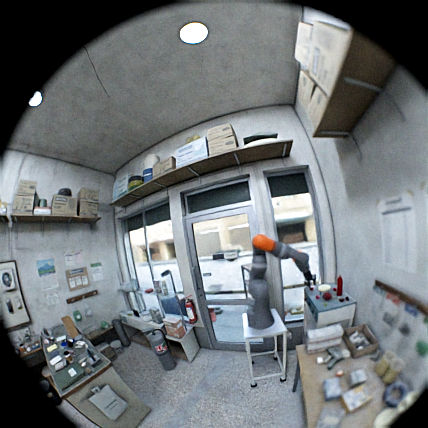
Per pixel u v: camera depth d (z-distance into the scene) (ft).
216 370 4.227
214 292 5.557
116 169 6.659
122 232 7.128
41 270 2.046
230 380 3.630
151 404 2.018
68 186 3.597
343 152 2.515
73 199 3.593
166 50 1.145
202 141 4.396
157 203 6.317
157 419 1.425
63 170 3.075
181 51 1.353
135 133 4.517
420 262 0.823
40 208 1.892
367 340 1.726
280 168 4.634
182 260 5.707
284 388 2.817
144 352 5.024
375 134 1.217
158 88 2.622
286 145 3.718
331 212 4.195
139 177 5.340
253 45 1.378
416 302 0.752
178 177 5.107
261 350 5.149
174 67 1.931
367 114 1.117
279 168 4.630
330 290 3.627
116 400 1.059
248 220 5.025
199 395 2.866
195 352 5.310
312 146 4.176
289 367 3.772
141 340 5.903
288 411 1.805
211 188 5.602
